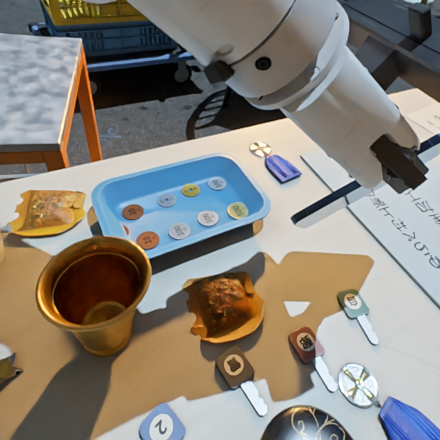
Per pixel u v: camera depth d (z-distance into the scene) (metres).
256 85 0.202
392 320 0.369
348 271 0.404
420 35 0.225
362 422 0.303
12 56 0.740
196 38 0.179
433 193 0.509
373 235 0.444
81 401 0.291
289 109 0.212
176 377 0.309
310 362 0.330
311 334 0.345
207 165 0.477
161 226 0.415
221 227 0.395
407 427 0.301
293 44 0.185
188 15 0.167
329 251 0.421
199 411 0.294
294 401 0.306
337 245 0.428
